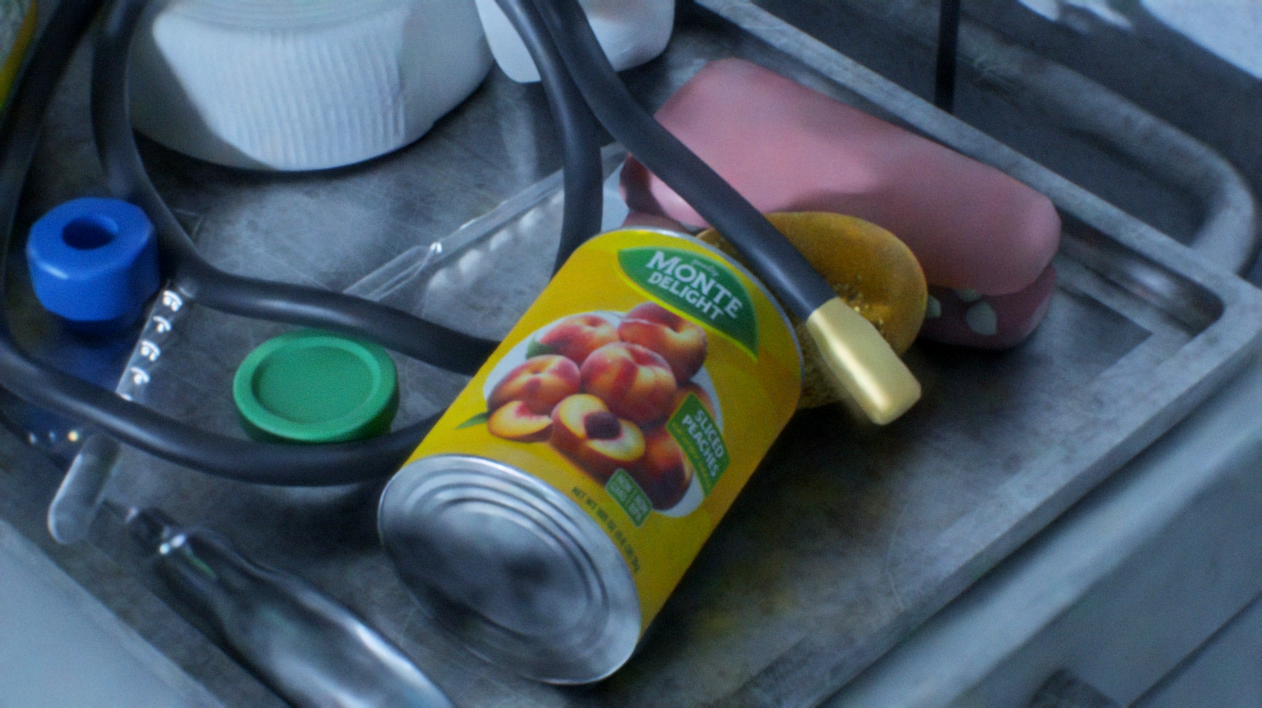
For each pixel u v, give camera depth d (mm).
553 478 747
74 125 977
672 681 794
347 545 833
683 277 802
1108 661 862
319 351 862
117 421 830
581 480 750
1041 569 829
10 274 921
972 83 1052
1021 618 817
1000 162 938
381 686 754
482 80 992
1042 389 877
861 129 899
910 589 802
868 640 791
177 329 901
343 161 954
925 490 847
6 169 929
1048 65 1034
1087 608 833
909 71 1128
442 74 963
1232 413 875
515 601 779
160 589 821
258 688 778
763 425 807
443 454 757
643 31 931
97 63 927
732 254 827
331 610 775
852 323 800
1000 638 812
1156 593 863
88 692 799
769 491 847
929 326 880
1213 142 1030
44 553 816
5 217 922
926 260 865
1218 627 914
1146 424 852
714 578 822
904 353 890
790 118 902
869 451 859
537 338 789
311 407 845
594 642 775
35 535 820
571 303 798
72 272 876
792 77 986
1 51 928
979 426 866
